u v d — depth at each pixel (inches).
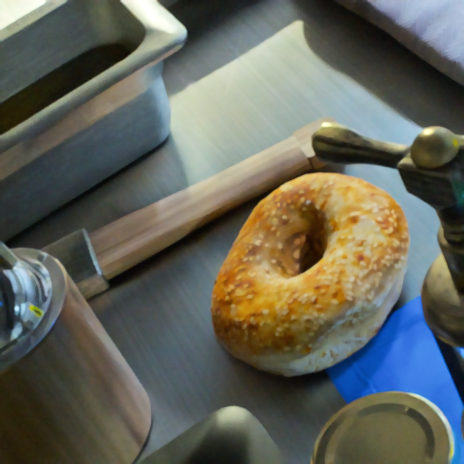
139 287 23.01
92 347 18.97
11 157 23.85
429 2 23.93
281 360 19.64
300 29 26.92
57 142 24.12
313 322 19.30
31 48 26.28
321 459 18.34
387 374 19.49
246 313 19.87
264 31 27.36
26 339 18.05
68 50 26.61
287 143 23.79
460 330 13.08
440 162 11.94
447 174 11.87
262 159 23.72
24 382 18.07
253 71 26.46
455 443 17.76
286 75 25.94
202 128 25.71
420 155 11.98
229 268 20.76
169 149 25.61
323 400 19.62
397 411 18.41
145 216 23.75
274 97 25.56
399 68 24.75
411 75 24.46
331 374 19.89
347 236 20.01
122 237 23.55
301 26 26.98
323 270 19.71
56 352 18.23
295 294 19.58
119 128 24.80
